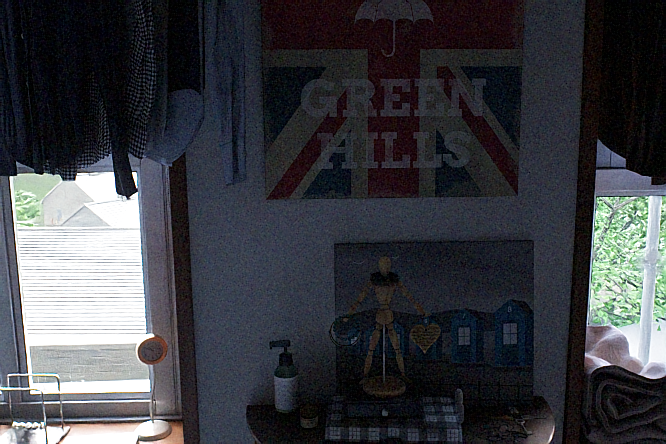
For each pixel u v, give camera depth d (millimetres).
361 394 1231
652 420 1471
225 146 1208
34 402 1752
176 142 1289
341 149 1340
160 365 1748
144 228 1691
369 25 1300
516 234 1425
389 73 1319
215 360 1440
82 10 1210
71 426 1722
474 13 1306
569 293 1454
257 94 1347
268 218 1392
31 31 1298
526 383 1422
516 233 1425
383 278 1199
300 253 1409
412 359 1408
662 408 1486
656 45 1336
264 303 1424
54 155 1340
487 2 1304
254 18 1321
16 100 1368
